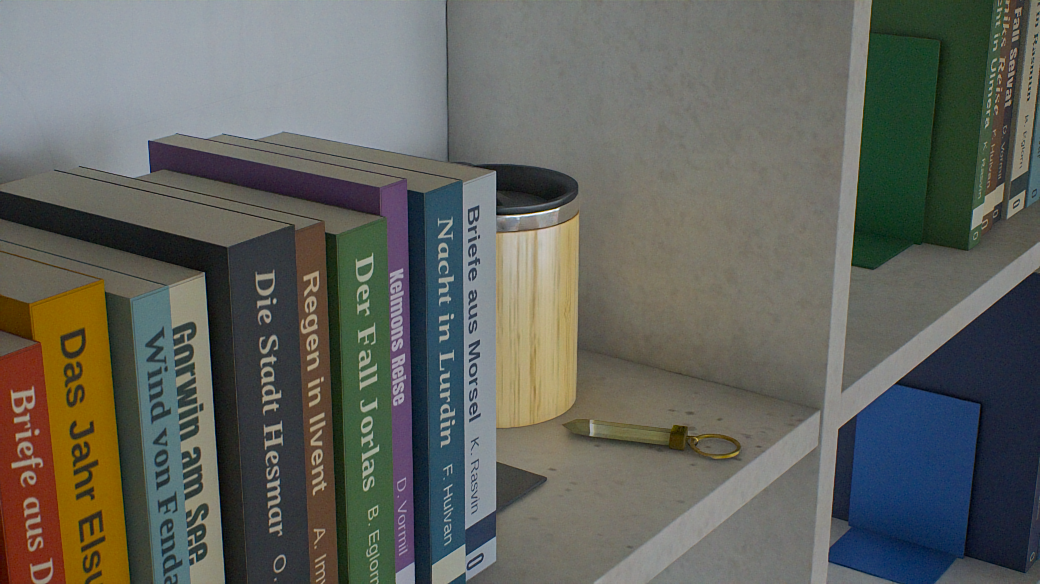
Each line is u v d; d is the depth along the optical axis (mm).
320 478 583
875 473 1427
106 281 494
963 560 1398
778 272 856
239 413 530
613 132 893
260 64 819
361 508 601
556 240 816
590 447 816
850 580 1364
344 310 569
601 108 894
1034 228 1189
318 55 855
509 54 920
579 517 742
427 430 624
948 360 1363
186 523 518
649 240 899
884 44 1121
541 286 818
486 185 638
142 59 753
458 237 614
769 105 832
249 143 664
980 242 1155
